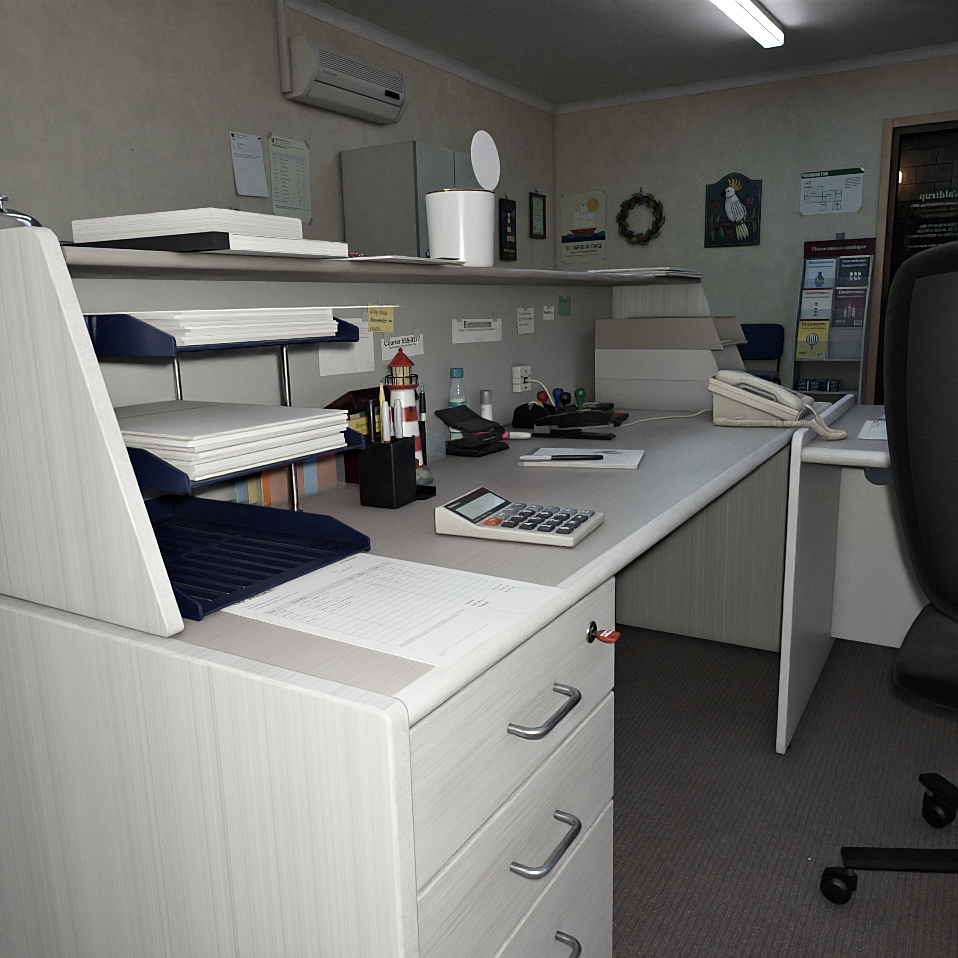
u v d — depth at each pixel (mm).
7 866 923
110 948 843
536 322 2068
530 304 2033
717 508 2442
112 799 789
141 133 3676
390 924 626
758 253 6380
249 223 920
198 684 690
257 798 678
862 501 2294
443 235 1404
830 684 2241
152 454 767
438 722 666
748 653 2450
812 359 6058
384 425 1180
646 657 2440
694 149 6476
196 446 763
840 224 6056
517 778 798
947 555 1119
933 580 1147
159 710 724
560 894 914
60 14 3321
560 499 1222
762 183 6273
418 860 658
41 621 794
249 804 685
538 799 844
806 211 6153
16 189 3228
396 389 1308
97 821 810
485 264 1427
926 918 1392
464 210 1387
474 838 737
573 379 2283
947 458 1085
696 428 1864
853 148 5924
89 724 785
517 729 766
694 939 1359
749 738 1976
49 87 3307
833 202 6052
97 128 3496
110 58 3520
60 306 719
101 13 3469
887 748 1917
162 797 747
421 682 640
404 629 742
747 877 1502
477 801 733
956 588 1122
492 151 1419
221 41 4006
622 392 2233
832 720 2050
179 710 710
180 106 3838
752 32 4833
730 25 5026
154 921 791
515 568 908
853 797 1733
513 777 791
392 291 1559
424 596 825
